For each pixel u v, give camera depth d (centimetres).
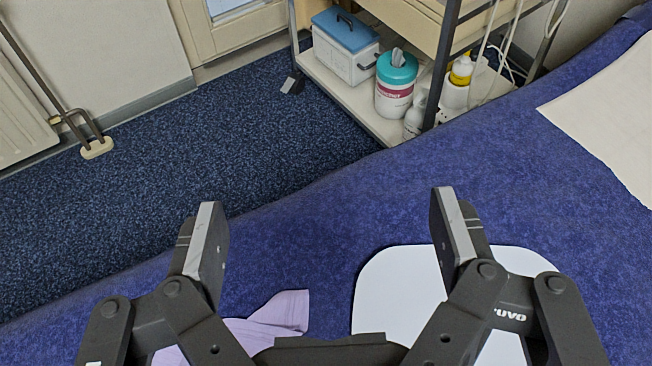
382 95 130.7
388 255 58.0
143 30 144.2
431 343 11.8
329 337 55.1
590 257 58.5
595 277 57.0
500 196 63.8
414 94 142.2
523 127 70.5
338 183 67.0
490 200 63.4
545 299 13.0
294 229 63.1
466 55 119.4
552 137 69.2
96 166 154.0
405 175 66.9
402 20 98.4
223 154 153.6
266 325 55.1
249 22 173.0
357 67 138.4
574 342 12.0
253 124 159.9
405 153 69.1
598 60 74.1
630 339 52.7
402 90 127.0
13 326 58.9
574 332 12.2
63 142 156.5
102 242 138.1
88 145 153.6
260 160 151.3
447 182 65.8
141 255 135.0
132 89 157.5
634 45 71.5
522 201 63.0
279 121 160.0
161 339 14.7
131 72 152.6
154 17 143.1
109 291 60.0
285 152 152.5
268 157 151.8
